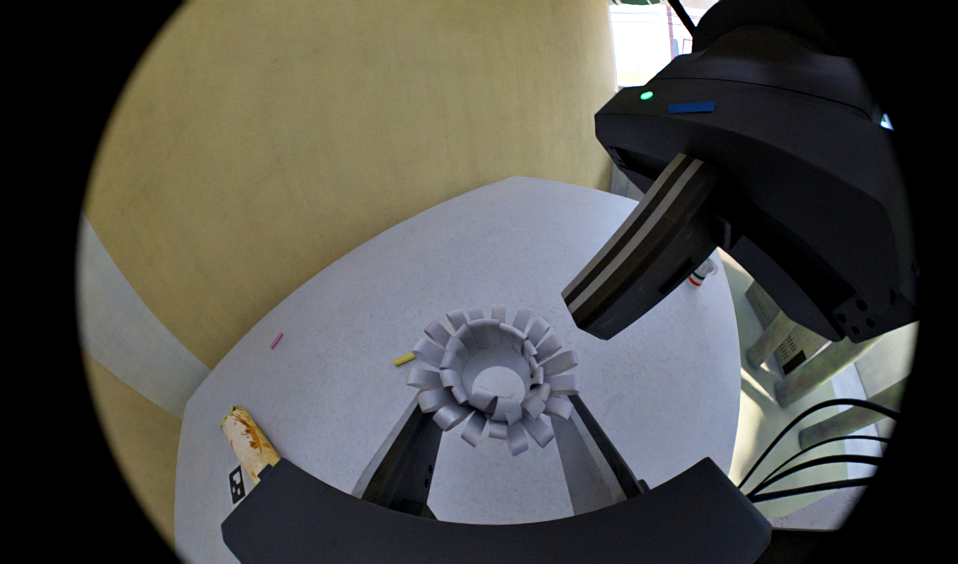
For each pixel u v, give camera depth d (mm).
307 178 332
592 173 1680
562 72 792
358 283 362
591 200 581
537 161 1009
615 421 151
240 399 133
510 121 746
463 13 294
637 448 123
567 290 62
